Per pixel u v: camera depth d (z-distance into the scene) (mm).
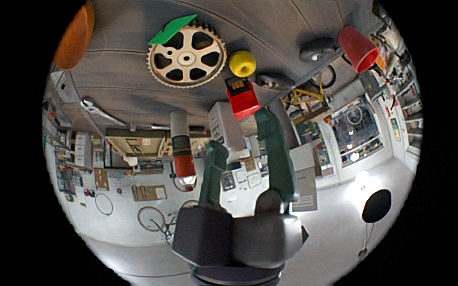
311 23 143
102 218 833
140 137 364
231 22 146
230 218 53
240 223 50
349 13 81
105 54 96
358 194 1322
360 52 113
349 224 743
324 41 164
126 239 964
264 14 134
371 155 1821
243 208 3421
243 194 3697
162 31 102
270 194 63
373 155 1750
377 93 1195
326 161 3229
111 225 920
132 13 70
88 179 1068
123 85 179
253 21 146
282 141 90
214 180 124
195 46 169
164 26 107
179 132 314
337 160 2896
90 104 145
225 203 3184
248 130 4156
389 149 1177
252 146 4902
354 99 2241
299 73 304
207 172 130
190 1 94
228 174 3731
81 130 1126
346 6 68
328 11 103
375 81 1195
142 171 2023
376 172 1339
